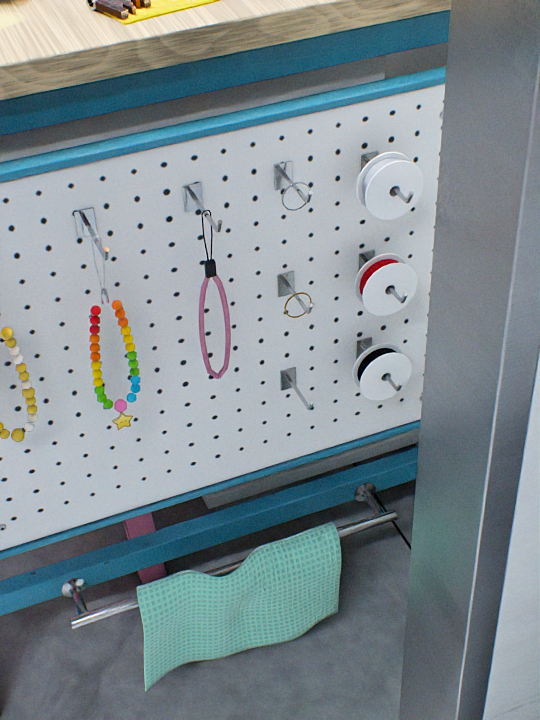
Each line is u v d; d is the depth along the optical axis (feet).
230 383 3.504
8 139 3.016
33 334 3.116
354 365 3.525
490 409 2.626
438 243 2.651
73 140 3.090
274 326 3.439
